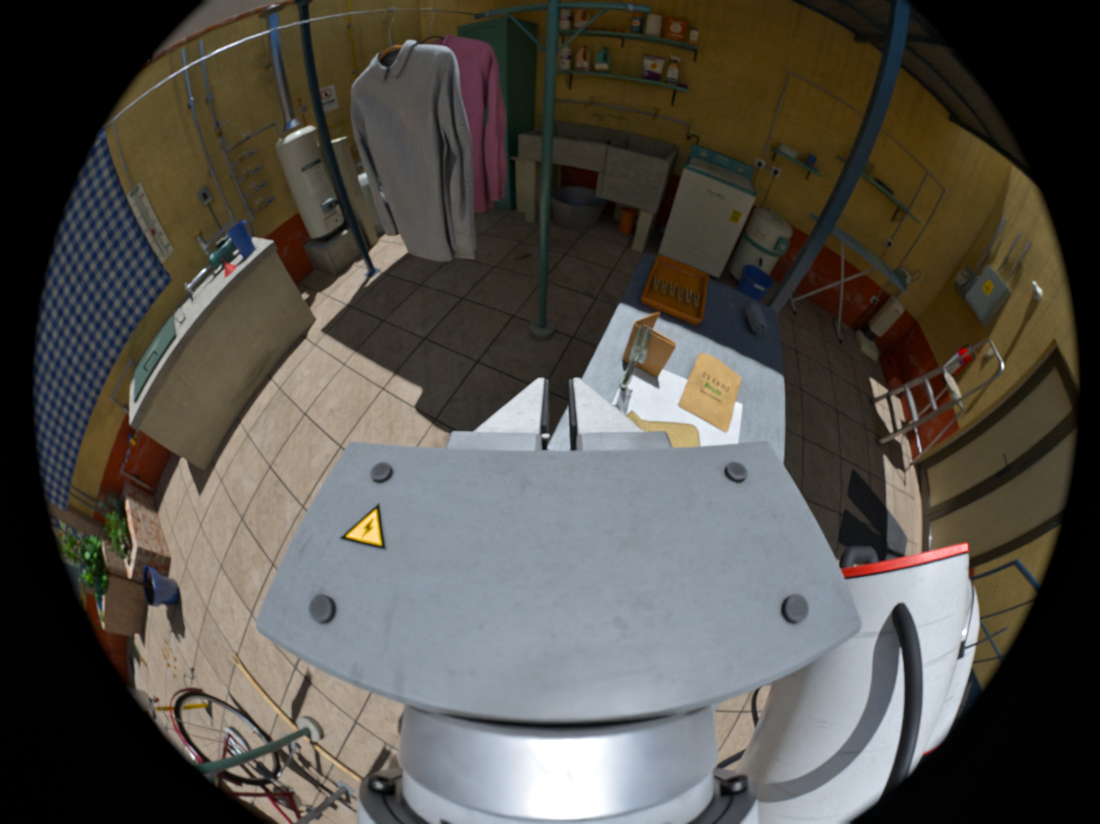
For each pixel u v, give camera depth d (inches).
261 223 55.46
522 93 69.56
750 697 26.94
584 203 103.24
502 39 47.14
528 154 75.71
